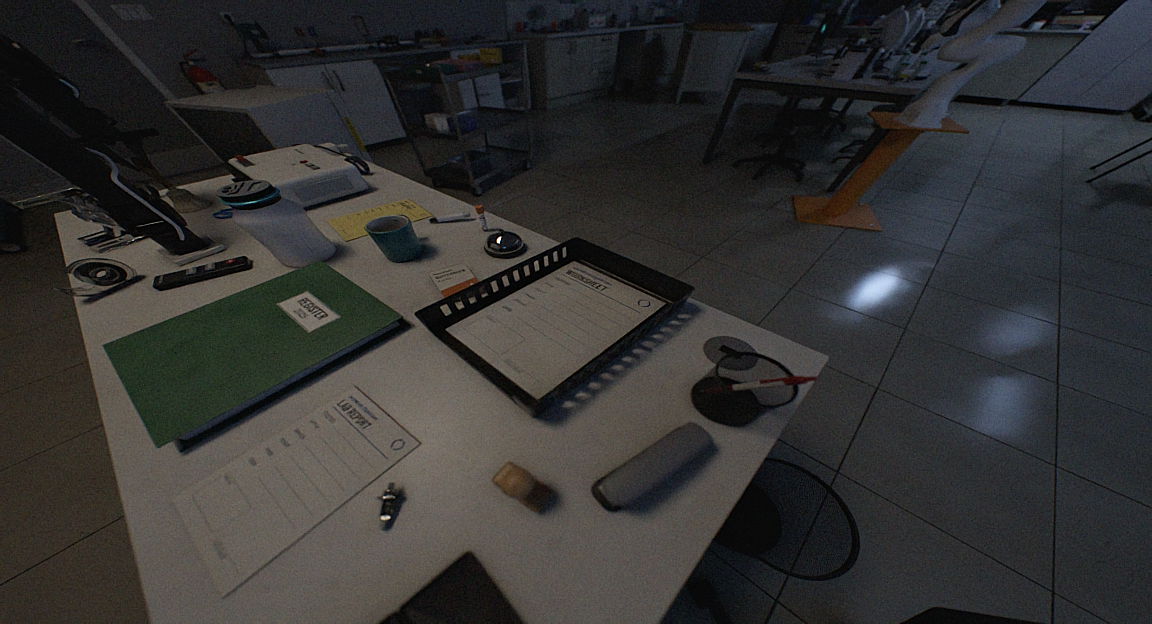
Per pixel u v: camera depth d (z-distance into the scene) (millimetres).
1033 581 803
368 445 398
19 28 1956
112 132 692
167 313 576
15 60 550
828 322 1443
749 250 1858
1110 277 1643
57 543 884
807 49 4453
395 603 295
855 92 1960
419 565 314
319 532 335
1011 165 2712
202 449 399
